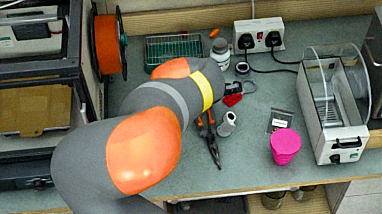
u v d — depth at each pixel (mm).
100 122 866
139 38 1745
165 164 834
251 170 1442
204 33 1752
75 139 853
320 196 1759
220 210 1733
